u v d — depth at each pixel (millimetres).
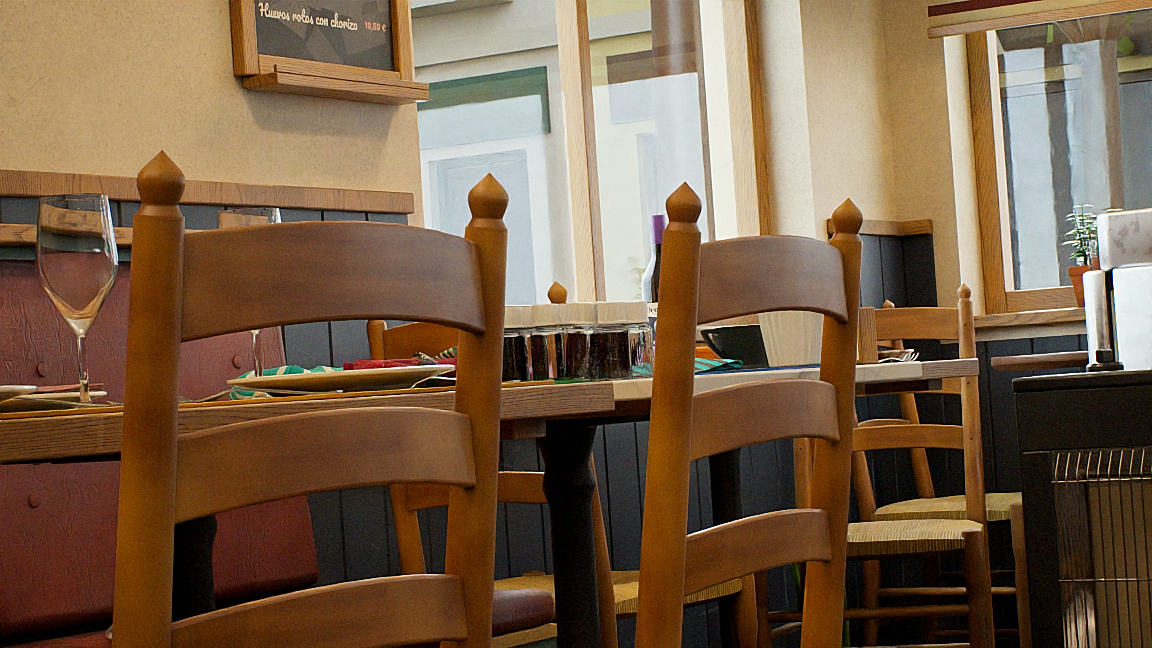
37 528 3090
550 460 2923
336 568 3749
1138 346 3846
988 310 5727
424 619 1592
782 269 1953
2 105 3220
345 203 3814
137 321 1369
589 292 4725
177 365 1380
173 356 1375
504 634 3256
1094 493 3081
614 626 3415
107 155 3389
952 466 5622
